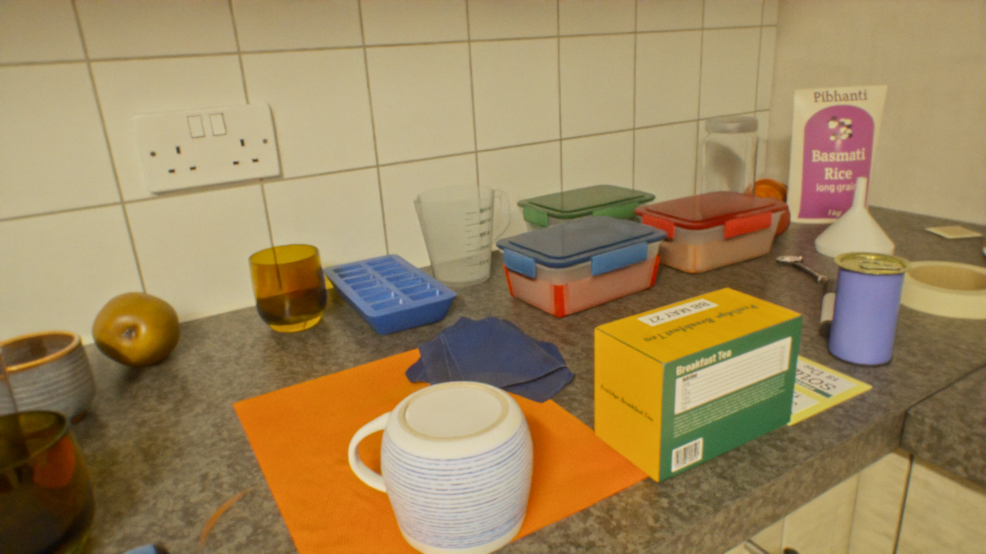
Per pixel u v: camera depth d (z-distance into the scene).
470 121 0.921
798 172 1.027
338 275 0.821
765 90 1.224
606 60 1.017
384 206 0.887
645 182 1.125
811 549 0.592
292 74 0.782
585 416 0.540
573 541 0.406
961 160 0.991
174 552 0.415
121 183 0.719
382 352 0.675
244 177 0.775
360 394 0.593
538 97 0.970
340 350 0.685
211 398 0.602
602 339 0.475
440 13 0.858
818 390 0.557
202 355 0.691
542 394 0.571
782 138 1.243
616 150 1.073
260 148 0.776
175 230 0.759
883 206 1.107
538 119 0.979
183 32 0.713
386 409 0.566
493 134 0.946
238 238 0.798
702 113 1.154
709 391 0.452
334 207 0.851
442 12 0.860
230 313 0.801
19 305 0.699
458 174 0.933
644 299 0.774
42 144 0.673
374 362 0.652
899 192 1.079
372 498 0.453
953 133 0.992
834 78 1.132
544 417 0.540
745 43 1.165
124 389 0.628
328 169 0.834
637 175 1.111
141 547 0.407
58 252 0.705
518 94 0.951
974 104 0.961
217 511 0.450
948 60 0.977
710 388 0.452
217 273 0.796
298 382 0.623
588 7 0.975
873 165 1.024
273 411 0.572
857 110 0.994
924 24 0.994
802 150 1.015
